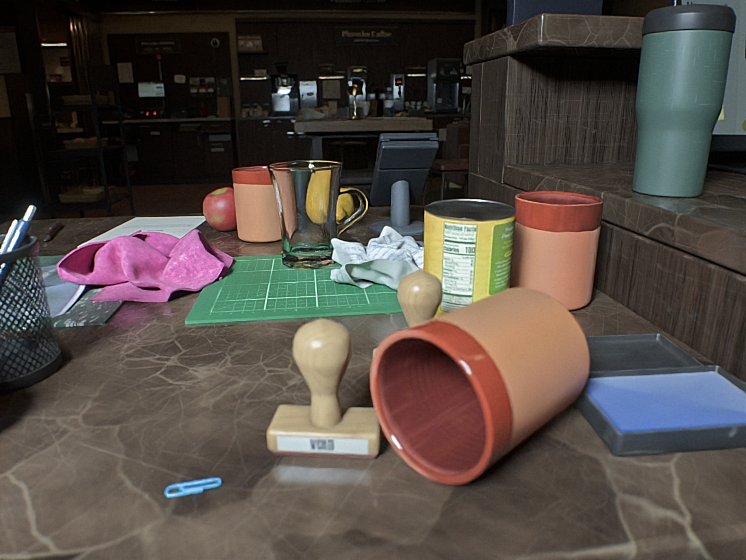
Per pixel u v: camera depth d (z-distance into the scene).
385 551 0.230
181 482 0.275
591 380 0.346
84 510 0.254
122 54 7.387
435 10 7.737
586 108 0.821
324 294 0.547
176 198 6.327
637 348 0.416
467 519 0.248
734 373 0.382
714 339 0.401
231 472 0.283
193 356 0.418
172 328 0.472
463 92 8.148
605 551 0.229
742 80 0.630
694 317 0.423
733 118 0.636
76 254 0.577
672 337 0.441
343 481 0.276
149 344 0.440
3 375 0.381
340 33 7.655
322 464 0.289
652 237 0.474
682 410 0.308
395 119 3.162
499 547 0.231
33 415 0.335
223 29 7.475
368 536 0.239
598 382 0.343
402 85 7.701
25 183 5.483
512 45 0.751
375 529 0.243
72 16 6.785
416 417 0.305
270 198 0.750
